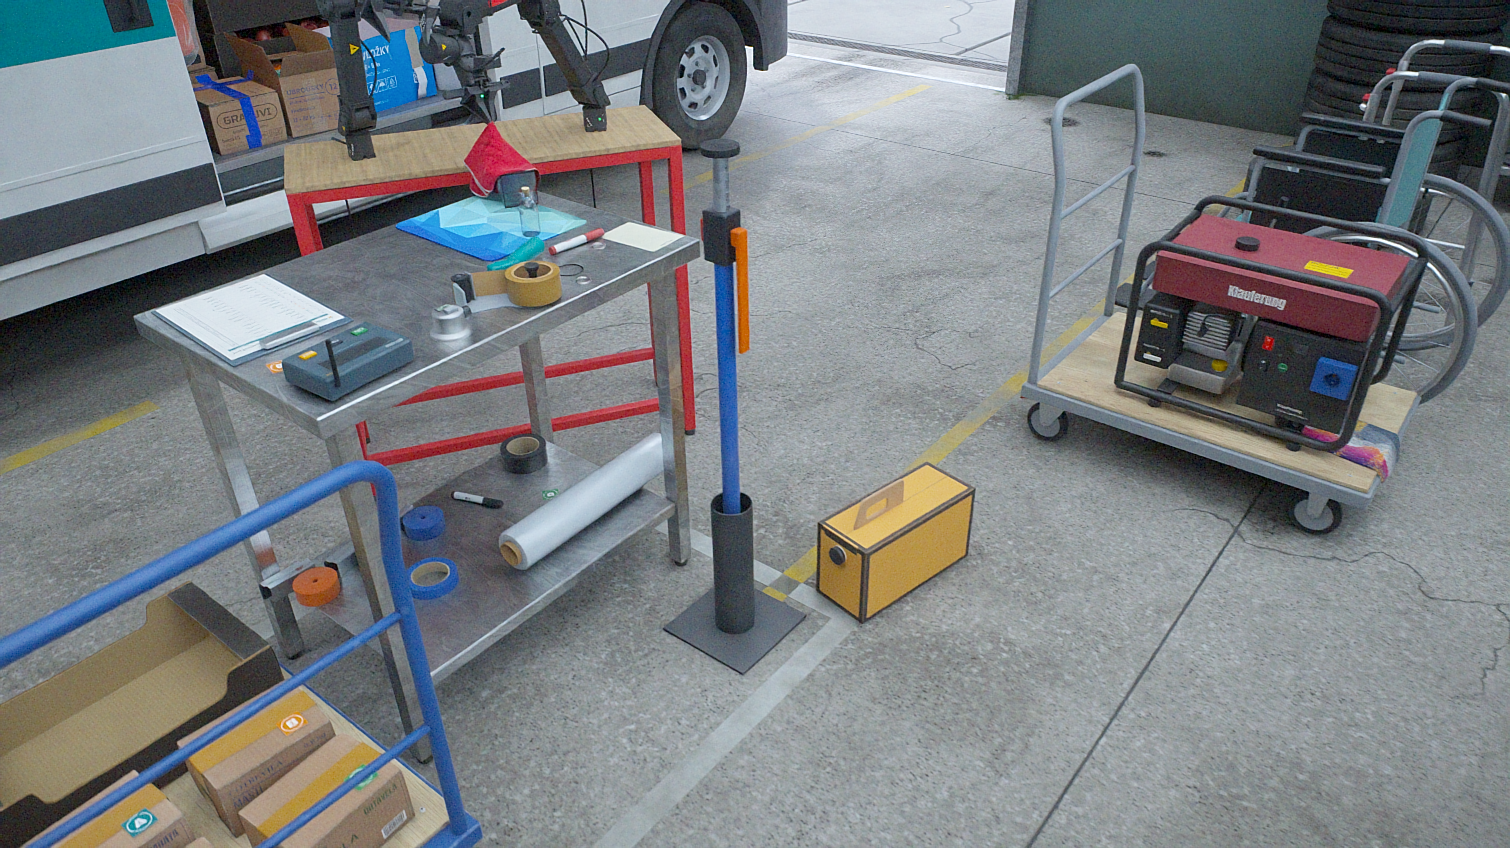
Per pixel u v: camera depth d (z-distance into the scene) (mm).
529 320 1907
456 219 2324
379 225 4660
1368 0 4514
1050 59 6194
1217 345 2767
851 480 2959
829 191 4951
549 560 2358
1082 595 2540
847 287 4045
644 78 4969
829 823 2004
